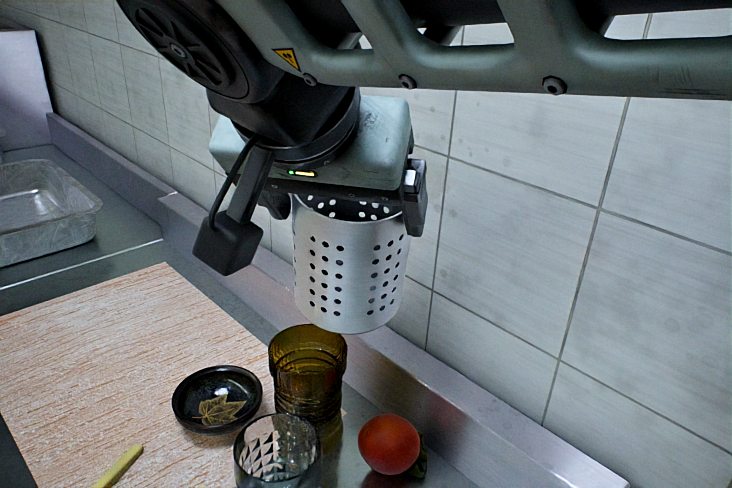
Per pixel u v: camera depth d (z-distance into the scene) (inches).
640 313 17.04
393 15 5.56
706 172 14.56
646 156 15.54
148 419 24.09
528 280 19.71
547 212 18.34
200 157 35.24
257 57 7.79
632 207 16.25
